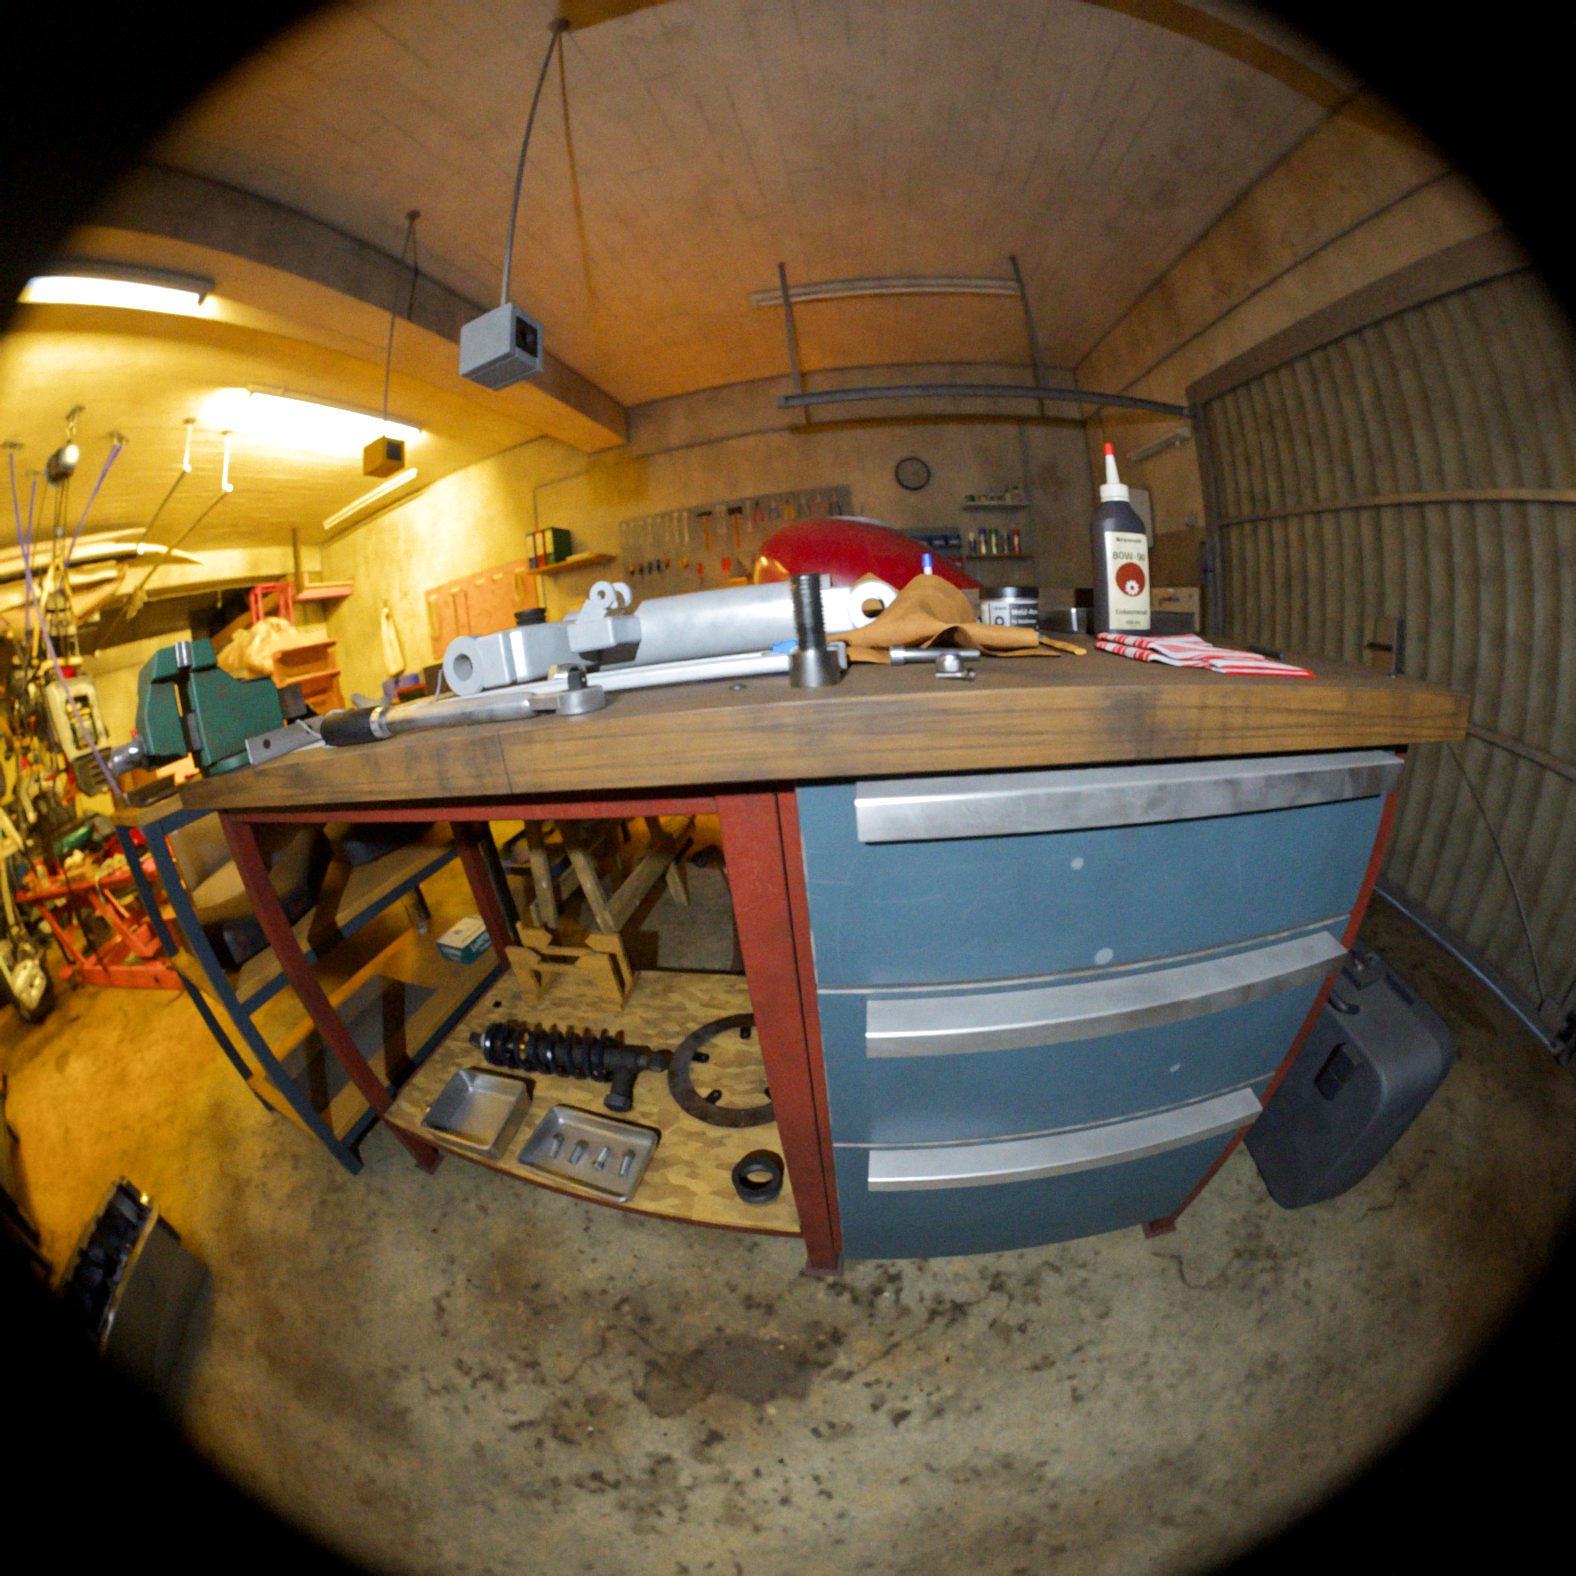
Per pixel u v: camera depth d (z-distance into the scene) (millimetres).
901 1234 465
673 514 3637
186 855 988
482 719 313
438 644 4237
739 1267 579
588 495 3664
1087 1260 481
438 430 2783
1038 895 299
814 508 3468
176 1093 574
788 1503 177
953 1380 348
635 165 943
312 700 2595
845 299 2166
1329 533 1113
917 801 255
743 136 868
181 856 969
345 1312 315
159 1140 397
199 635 3875
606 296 1844
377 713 324
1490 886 495
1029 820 250
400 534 3935
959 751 246
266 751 399
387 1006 1035
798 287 2019
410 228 807
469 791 294
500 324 536
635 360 2640
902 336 2620
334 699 2798
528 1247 577
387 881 939
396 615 4216
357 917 838
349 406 1909
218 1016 952
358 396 1874
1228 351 1261
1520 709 385
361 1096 730
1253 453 1408
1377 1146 278
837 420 3271
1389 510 771
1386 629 908
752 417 3334
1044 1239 457
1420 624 766
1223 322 1189
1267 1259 324
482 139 562
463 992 1128
